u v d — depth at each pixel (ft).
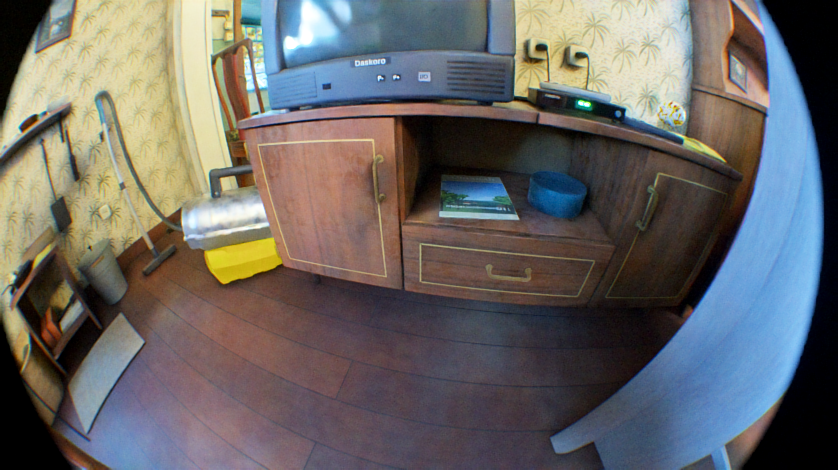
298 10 1.240
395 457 1.346
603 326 2.141
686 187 1.157
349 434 1.502
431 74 1.323
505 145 2.796
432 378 1.951
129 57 2.157
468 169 2.982
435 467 1.263
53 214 1.160
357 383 1.915
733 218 1.095
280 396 1.730
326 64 1.404
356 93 1.471
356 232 2.129
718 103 1.110
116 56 1.828
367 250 2.202
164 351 1.826
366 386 1.893
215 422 1.349
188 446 1.031
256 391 1.728
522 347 2.129
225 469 0.992
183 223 2.300
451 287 2.190
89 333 1.479
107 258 2.100
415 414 1.666
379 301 2.762
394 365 2.079
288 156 1.908
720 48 0.724
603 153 1.821
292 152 1.880
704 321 0.424
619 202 1.556
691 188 1.140
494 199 2.268
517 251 1.845
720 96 1.027
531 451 1.253
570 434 1.090
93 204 2.167
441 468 1.252
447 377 1.950
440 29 1.197
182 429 1.151
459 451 1.362
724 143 1.157
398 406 1.732
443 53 1.248
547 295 1.989
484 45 1.206
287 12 1.256
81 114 1.496
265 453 1.238
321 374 1.972
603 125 1.202
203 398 1.517
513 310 2.539
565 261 1.778
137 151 3.084
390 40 1.284
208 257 2.602
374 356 2.162
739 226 0.993
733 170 0.841
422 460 1.320
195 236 2.359
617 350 1.840
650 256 1.525
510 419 1.536
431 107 1.450
